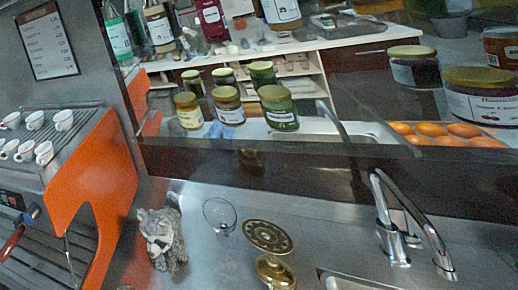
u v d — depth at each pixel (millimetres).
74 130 894
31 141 817
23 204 654
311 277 585
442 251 386
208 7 608
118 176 886
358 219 652
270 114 589
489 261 519
